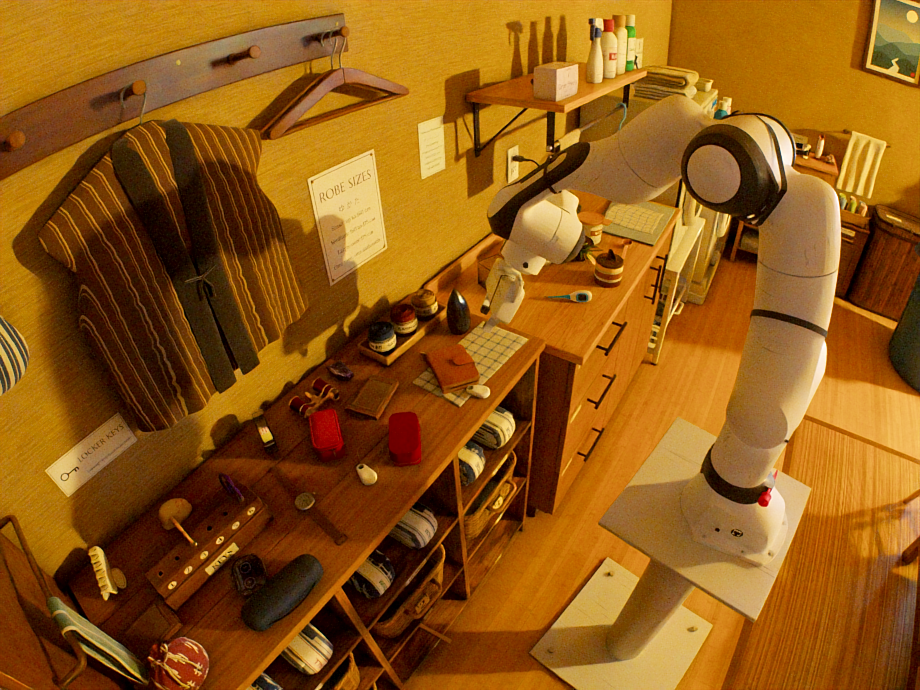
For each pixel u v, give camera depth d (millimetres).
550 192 757
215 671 613
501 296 963
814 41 2281
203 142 667
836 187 2619
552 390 1353
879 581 1366
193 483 897
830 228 481
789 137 541
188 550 706
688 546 799
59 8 451
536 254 959
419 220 1315
